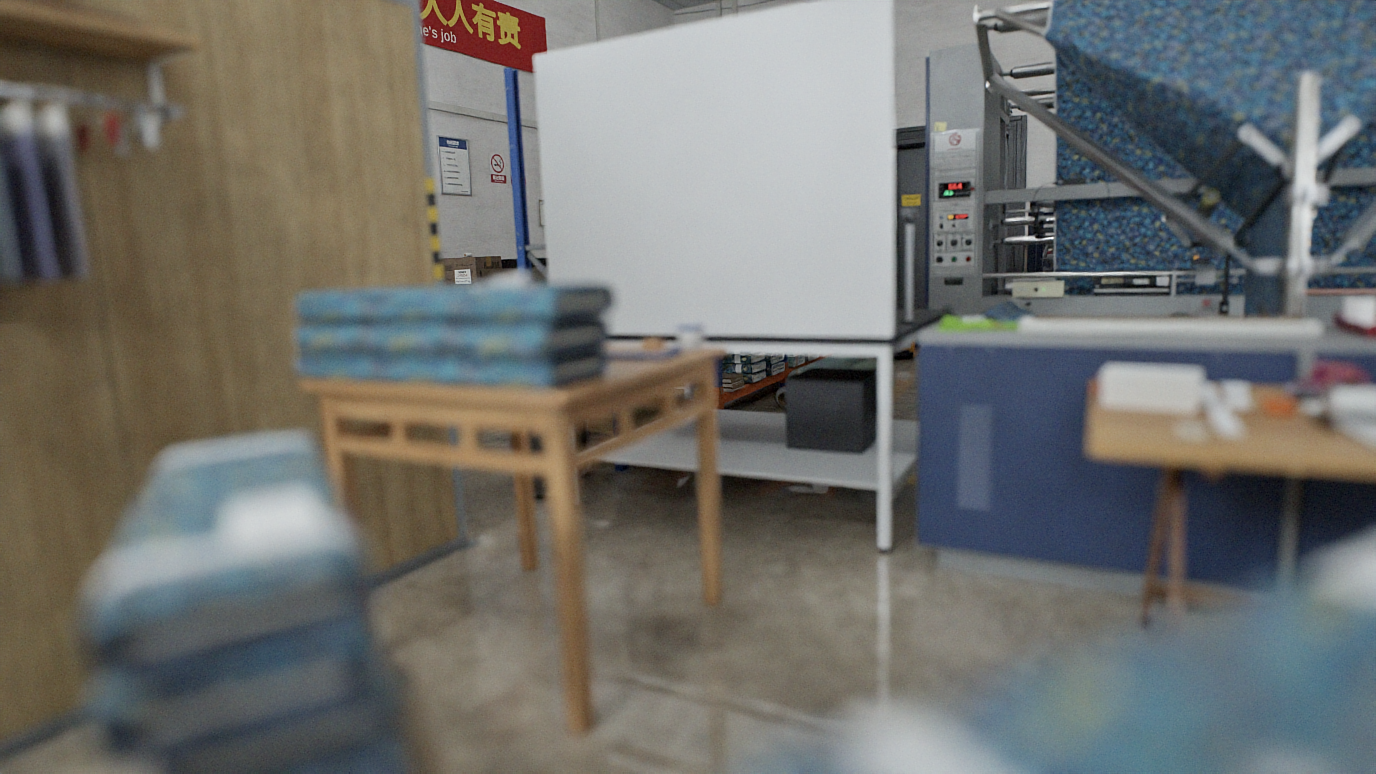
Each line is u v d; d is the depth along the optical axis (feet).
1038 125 23.724
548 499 11.201
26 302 5.412
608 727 5.646
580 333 5.343
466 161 20.154
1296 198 6.885
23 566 5.456
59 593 5.664
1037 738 1.430
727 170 8.756
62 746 5.562
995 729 1.467
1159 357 6.754
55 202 5.160
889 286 8.135
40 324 5.495
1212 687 1.549
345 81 7.644
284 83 7.076
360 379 5.861
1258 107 7.743
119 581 2.354
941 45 24.702
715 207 8.898
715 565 7.492
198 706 2.280
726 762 5.196
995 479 7.621
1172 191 11.213
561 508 5.282
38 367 5.496
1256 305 8.885
